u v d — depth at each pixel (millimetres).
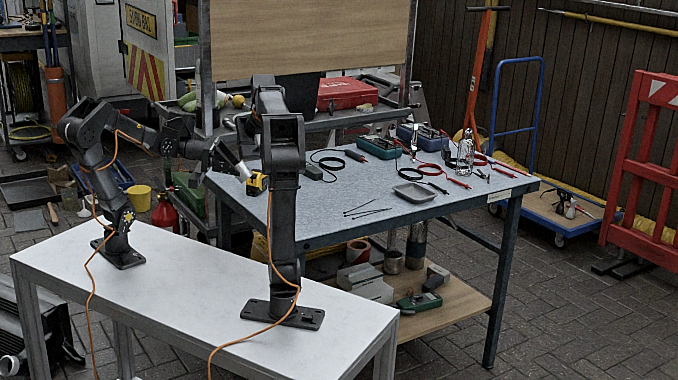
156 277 1641
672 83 2954
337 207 1947
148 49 3635
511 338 2741
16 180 4025
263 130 1340
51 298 2459
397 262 2623
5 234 3389
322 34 2355
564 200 3661
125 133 1633
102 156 1595
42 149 4447
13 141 4275
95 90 4149
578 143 3992
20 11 6150
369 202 1992
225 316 1497
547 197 3773
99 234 1841
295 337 1435
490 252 3454
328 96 2653
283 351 1387
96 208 3713
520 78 4283
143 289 1586
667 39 3399
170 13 3331
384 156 2332
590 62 3817
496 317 2448
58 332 2402
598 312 2955
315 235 1770
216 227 2381
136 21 3695
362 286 2434
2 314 2460
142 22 3609
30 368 1838
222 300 1558
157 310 1506
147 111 4318
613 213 3364
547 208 3625
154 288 1593
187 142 1805
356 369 1398
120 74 4190
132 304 1523
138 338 2626
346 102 2710
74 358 2421
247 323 1475
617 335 2792
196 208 2477
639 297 3094
